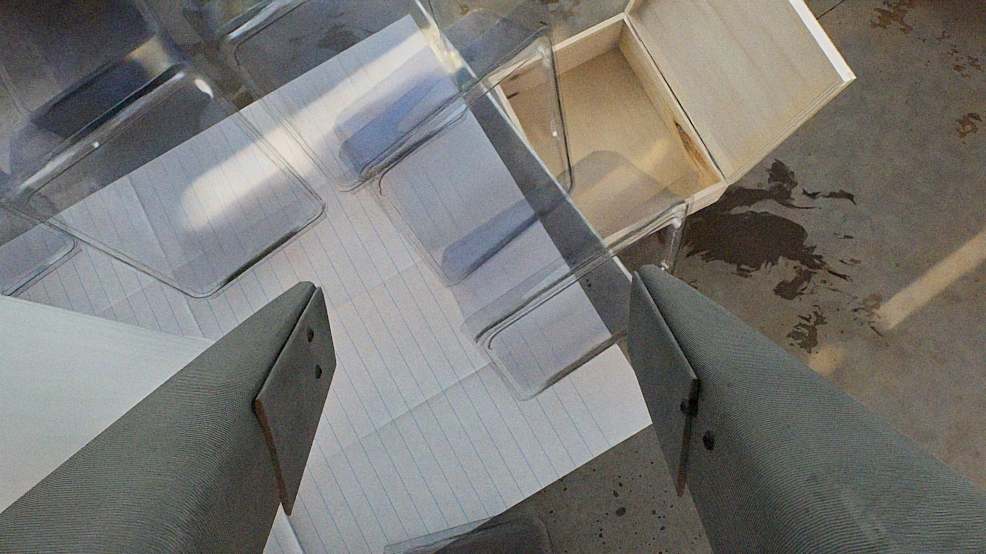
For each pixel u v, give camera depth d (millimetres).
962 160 1066
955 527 63
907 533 63
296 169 282
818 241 1061
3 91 304
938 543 62
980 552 61
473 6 1206
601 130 1130
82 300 278
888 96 1100
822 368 1020
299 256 273
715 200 1077
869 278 1042
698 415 93
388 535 247
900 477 70
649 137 1119
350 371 261
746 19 887
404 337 262
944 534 63
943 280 1031
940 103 1089
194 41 300
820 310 1038
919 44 1113
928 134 1080
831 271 1048
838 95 1108
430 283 266
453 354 259
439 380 257
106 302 277
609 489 244
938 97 1091
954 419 988
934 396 997
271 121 287
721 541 85
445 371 258
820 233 1063
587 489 245
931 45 1111
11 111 301
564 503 244
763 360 93
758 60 893
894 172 1073
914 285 1033
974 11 1116
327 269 271
